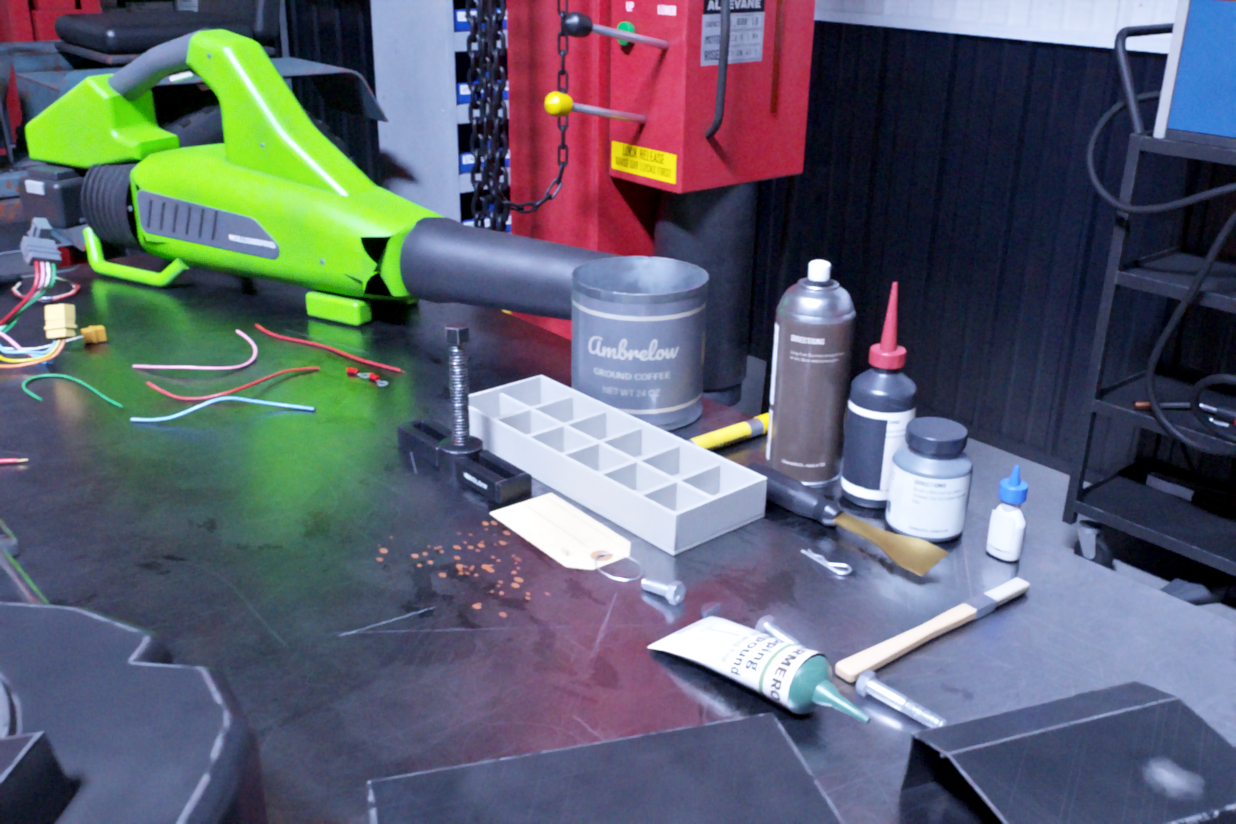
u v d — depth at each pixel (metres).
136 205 1.484
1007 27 2.979
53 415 1.119
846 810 0.639
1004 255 3.151
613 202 1.818
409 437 1.051
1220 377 2.172
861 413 0.942
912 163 3.317
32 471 1.007
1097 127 2.400
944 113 3.181
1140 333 2.922
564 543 0.906
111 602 0.819
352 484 0.994
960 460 0.903
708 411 1.154
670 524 0.885
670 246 1.800
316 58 5.827
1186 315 2.823
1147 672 0.763
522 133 1.899
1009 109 3.051
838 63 3.428
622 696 0.730
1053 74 2.934
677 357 1.082
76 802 0.454
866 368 3.620
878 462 0.948
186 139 2.563
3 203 2.626
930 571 0.877
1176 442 2.917
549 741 0.689
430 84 2.960
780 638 0.775
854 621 0.812
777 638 0.739
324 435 1.086
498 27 1.687
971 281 3.256
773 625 0.785
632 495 0.911
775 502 0.966
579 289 1.080
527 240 1.280
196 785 0.464
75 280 1.525
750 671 0.718
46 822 0.439
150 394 1.171
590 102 1.751
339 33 5.616
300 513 0.945
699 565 0.879
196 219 1.426
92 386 1.188
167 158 1.455
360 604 0.822
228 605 0.818
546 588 0.845
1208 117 2.239
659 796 0.580
